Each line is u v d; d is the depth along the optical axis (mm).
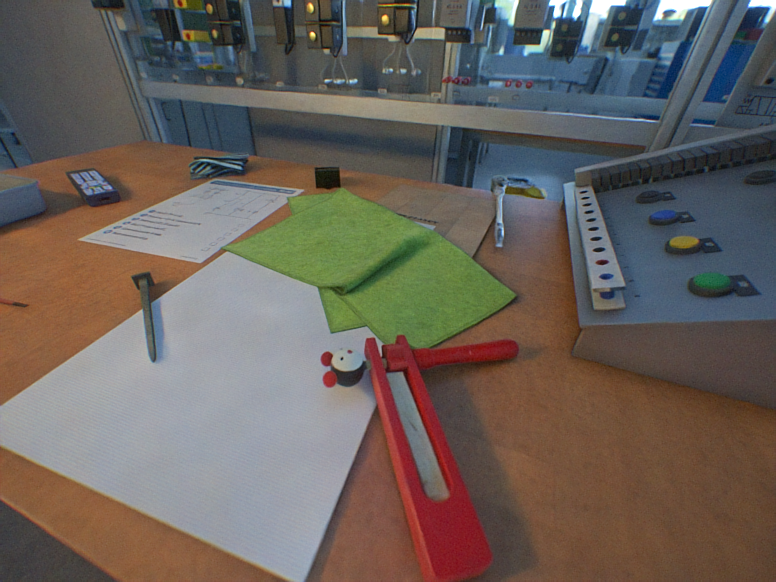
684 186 453
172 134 2552
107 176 712
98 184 610
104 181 625
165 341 318
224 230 519
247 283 398
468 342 334
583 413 272
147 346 305
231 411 259
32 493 212
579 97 997
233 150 2423
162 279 408
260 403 266
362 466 232
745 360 266
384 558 191
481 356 298
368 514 208
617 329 292
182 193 641
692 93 562
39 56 1038
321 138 1357
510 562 191
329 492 214
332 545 195
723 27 511
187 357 302
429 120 736
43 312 353
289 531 196
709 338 267
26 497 210
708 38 516
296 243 484
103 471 220
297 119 1351
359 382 285
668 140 606
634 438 255
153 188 661
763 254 295
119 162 796
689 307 272
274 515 202
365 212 564
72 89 1061
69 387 273
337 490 215
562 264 464
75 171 668
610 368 312
